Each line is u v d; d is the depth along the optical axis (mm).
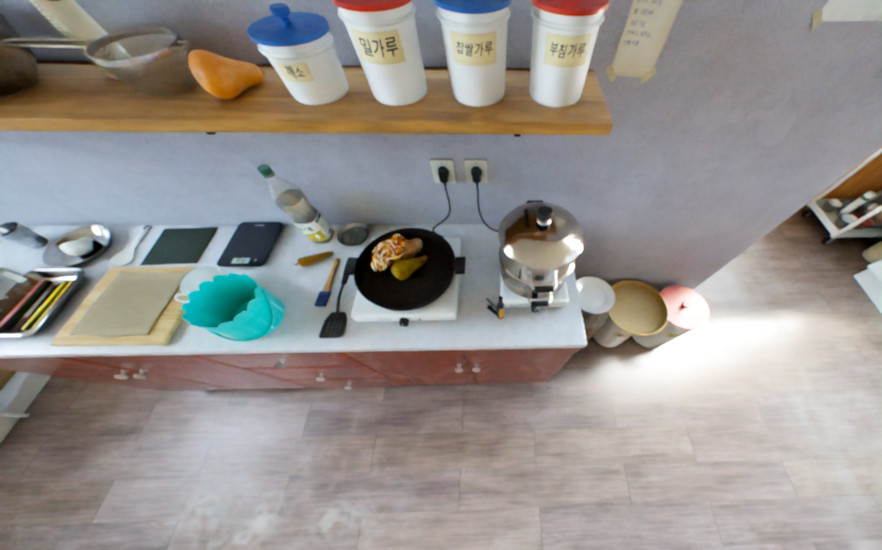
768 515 1276
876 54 583
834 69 605
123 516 1223
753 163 814
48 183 816
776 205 969
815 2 509
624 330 1268
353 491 1285
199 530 1206
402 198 899
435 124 487
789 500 1305
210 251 925
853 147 775
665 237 1113
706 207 969
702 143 753
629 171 828
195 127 482
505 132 503
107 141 708
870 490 1332
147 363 897
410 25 430
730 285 1879
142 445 1354
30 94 496
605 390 1528
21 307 804
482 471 1334
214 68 452
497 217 988
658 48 563
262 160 766
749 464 1373
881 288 1799
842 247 2063
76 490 1263
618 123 699
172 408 1436
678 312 1350
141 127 479
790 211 998
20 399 1402
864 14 525
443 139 725
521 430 1423
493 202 924
